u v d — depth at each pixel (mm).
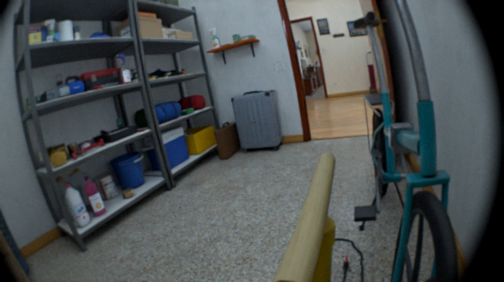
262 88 2624
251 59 2579
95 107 1833
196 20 2540
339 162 1812
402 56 1303
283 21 2291
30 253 1055
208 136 2683
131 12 1670
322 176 290
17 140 1134
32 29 1047
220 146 2521
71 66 1592
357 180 1448
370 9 1341
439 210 284
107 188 1660
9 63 1040
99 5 1496
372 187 1303
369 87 5026
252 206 1475
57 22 1406
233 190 1767
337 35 5113
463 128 561
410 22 351
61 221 1350
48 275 879
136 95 2291
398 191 870
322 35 5289
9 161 1055
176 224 1415
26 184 1170
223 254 1059
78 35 1406
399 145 596
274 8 2296
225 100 2860
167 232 1333
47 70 1377
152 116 1912
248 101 2441
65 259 1061
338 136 2478
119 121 1960
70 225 1114
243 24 2494
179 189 1983
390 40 1546
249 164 2255
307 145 2427
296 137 2599
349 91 5403
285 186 1646
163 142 2107
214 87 2874
